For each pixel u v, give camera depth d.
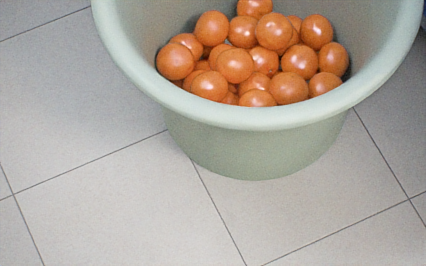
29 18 2.190
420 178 2.020
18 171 2.039
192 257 1.958
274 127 1.670
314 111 1.669
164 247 1.967
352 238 1.970
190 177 2.028
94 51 2.153
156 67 2.027
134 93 2.110
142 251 1.964
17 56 2.150
